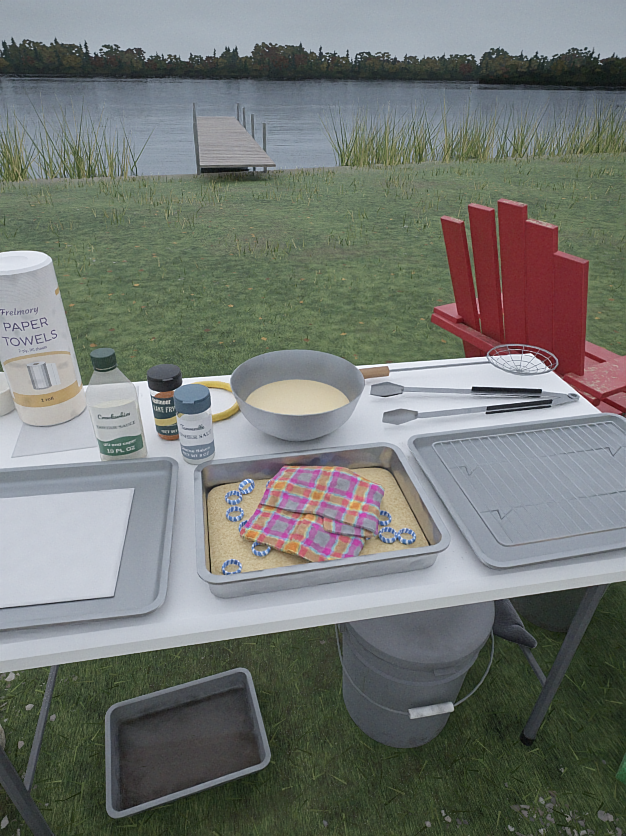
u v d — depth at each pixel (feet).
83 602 2.083
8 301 2.686
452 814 3.593
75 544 2.330
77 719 4.084
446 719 3.948
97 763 3.828
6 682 4.322
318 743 3.961
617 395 5.784
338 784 3.735
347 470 2.515
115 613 1.959
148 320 10.379
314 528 2.254
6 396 3.151
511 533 2.426
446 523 2.488
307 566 2.060
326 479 2.482
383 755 3.897
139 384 3.545
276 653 4.568
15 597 2.093
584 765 3.858
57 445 2.959
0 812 3.569
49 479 2.678
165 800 3.497
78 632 1.983
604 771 3.827
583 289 4.208
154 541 2.357
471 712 4.167
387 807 3.622
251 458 2.628
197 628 2.037
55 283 2.853
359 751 3.918
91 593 2.114
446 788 3.723
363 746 3.947
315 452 2.676
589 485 2.717
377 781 3.754
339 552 2.207
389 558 2.101
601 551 2.250
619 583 5.245
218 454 2.911
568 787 3.738
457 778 3.776
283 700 4.228
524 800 3.667
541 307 4.817
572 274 4.210
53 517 2.468
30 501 2.556
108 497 2.587
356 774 3.789
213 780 3.599
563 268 4.256
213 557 2.239
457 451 2.812
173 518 2.384
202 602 2.102
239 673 4.257
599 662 4.536
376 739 3.956
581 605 3.166
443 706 3.500
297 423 2.721
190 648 4.597
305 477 2.505
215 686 4.232
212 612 2.064
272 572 2.033
